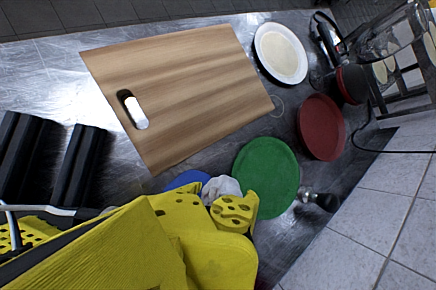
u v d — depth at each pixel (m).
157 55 0.237
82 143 0.179
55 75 0.195
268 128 0.331
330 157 0.396
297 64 0.390
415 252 0.191
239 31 0.332
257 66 0.340
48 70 0.193
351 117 0.478
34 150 0.172
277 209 0.306
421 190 0.267
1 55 0.175
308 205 0.355
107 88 0.205
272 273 0.250
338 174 0.415
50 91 0.192
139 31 0.246
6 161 0.149
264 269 0.265
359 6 2.586
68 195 0.167
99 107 0.212
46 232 0.143
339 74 0.409
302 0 1.868
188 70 0.255
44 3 0.825
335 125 0.431
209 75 0.270
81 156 0.176
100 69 0.203
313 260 0.253
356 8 2.520
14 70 0.179
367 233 0.248
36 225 0.142
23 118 0.158
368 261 0.210
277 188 0.317
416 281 0.167
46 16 0.823
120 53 0.216
